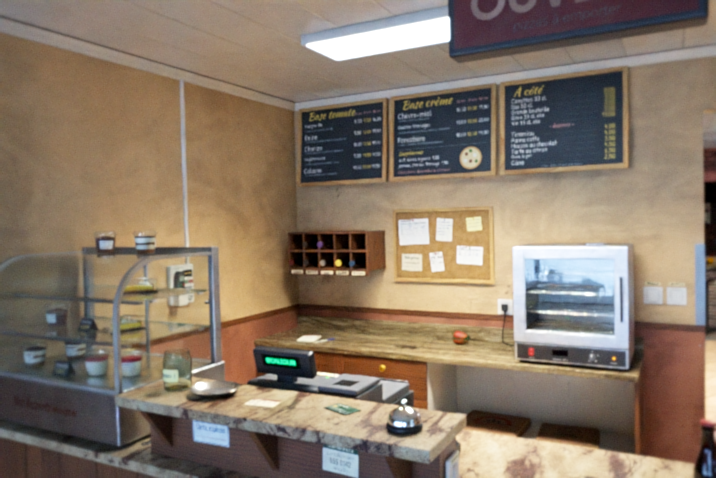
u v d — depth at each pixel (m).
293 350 1.778
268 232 3.720
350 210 3.803
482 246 3.384
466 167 3.370
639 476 1.540
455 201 3.468
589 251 2.676
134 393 1.709
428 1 2.171
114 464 1.759
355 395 1.650
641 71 2.984
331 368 3.341
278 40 2.592
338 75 3.238
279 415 1.483
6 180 2.263
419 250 3.568
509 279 3.333
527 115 3.220
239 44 2.638
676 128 2.918
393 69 3.137
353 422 1.418
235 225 3.441
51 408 1.940
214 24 2.366
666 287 2.961
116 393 1.795
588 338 2.689
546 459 1.663
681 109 2.906
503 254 3.344
